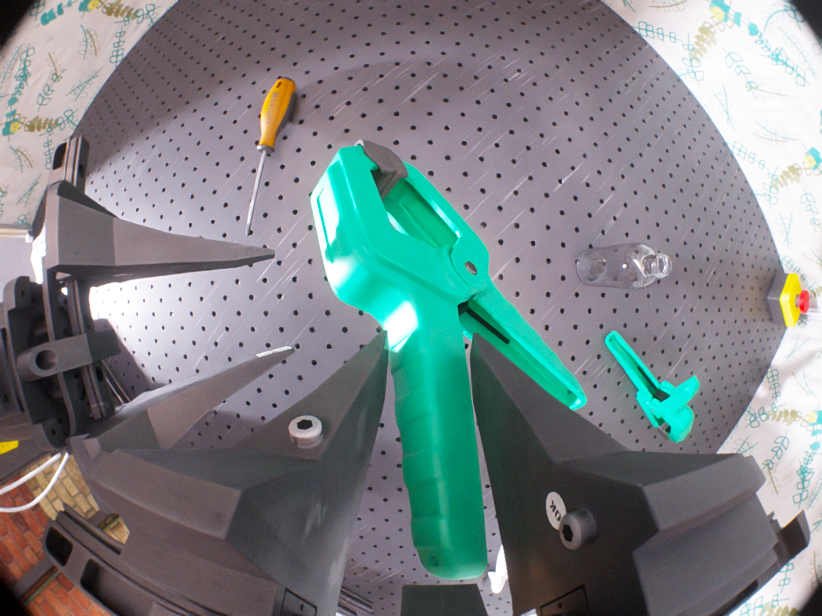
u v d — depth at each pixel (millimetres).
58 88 194
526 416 59
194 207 315
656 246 317
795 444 203
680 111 292
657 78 289
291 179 313
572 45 287
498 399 73
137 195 312
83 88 248
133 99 293
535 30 286
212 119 302
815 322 255
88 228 61
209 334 332
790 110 135
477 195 314
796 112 126
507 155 308
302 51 293
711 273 319
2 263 374
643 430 344
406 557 366
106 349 81
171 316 331
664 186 309
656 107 294
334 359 334
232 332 332
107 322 332
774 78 127
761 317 325
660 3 196
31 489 554
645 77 289
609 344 319
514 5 281
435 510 72
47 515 560
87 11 128
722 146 295
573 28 283
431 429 83
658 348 331
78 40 160
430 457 79
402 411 94
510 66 295
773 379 314
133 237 74
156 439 76
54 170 60
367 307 113
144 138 303
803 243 238
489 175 311
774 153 212
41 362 52
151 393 104
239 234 319
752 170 277
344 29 289
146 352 336
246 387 339
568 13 279
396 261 103
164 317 330
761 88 161
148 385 341
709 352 331
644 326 328
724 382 337
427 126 306
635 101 295
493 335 158
